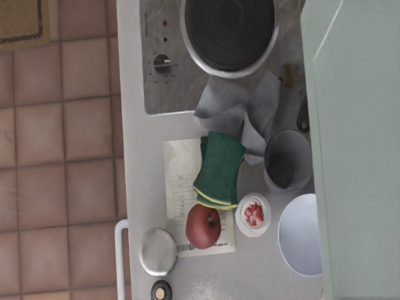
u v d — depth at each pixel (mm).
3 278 2226
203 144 1234
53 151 2278
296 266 1309
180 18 1393
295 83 1384
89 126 2289
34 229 2246
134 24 1401
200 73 1385
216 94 1359
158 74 1370
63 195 2260
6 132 2284
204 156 1231
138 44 1396
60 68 2313
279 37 1396
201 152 1233
